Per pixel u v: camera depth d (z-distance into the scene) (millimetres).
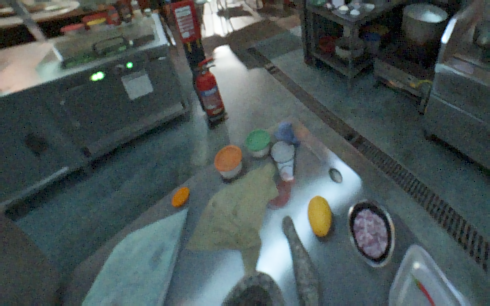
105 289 557
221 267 563
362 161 1587
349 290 526
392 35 2923
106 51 1493
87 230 1291
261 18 4018
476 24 1664
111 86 1419
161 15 4144
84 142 1409
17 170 1308
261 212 655
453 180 1425
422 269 553
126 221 1296
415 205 1305
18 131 1257
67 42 1491
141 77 1530
